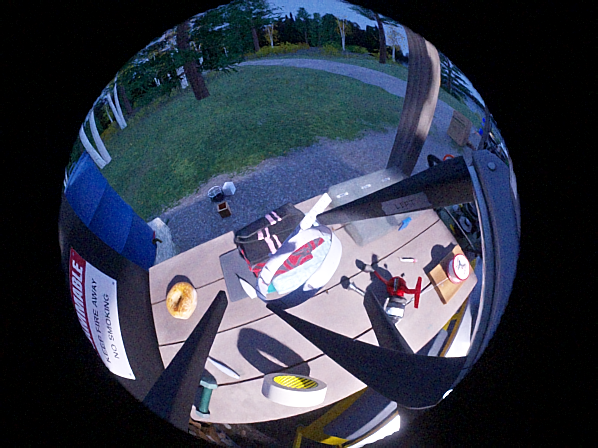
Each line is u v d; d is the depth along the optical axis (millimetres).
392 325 74
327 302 363
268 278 173
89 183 438
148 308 375
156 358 286
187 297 364
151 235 995
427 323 293
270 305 115
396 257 394
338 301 361
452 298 305
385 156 1889
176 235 1582
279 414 228
